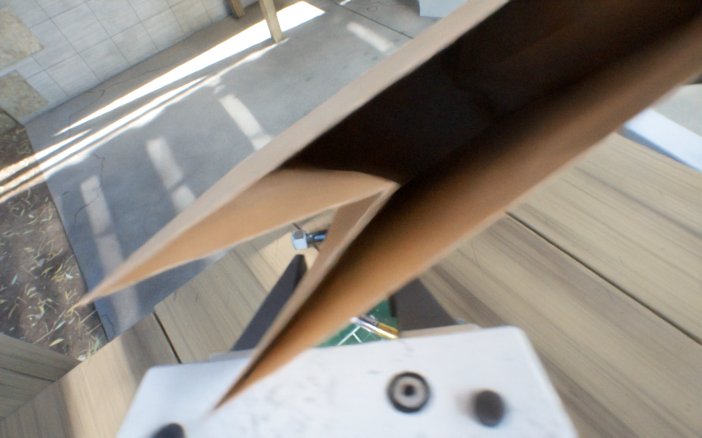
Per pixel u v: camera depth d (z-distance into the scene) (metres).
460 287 0.382
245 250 0.449
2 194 1.849
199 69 2.219
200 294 0.424
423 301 0.113
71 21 2.039
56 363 0.647
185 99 2.065
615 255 0.375
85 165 1.874
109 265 1.491
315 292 0.106
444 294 0.380
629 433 0.294
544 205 0.420
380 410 0.065
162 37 2.366
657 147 1.170
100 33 2.152
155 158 1.820
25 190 1.838
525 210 0.420
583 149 0.051
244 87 2.042
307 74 2.018
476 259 0.396
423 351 0.073
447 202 0.094
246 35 2.360
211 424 0.067
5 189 1.867
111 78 2.320
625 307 0.346
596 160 0.443
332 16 2.326
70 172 1.861
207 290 0.426
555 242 0.394
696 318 0.332
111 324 1.339
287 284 0.130
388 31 2.132
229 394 0.060
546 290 0.367
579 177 0.434
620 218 0.397
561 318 0.350
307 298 0.105
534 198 0.427
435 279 0.391
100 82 2.296
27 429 0.369
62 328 1.364
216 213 0.080
